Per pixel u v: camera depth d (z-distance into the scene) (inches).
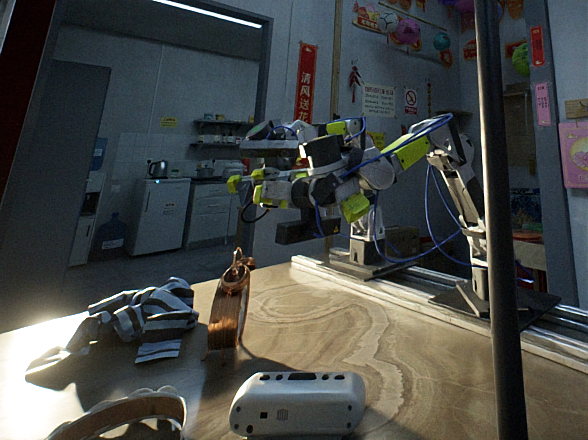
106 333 26.53
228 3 100.35
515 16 161.24
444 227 150.41
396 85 143.81
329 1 126.38
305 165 109.09
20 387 21.96
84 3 152.83
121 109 182.62
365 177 24.32
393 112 140.01
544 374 22.36
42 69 71.75
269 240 97.64
